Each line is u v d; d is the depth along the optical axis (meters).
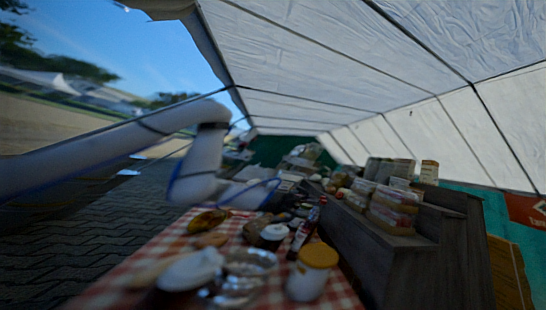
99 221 1.248
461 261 0.673
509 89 1.658
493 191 2.523
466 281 0.646
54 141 3.068
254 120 3.780
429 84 1.877
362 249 0.534
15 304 0.650
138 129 0.336
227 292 0.311
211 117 0.419
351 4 0.822
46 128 3.989
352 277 1.039
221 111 0.435
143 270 0.308
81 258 0.913
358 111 3.146
